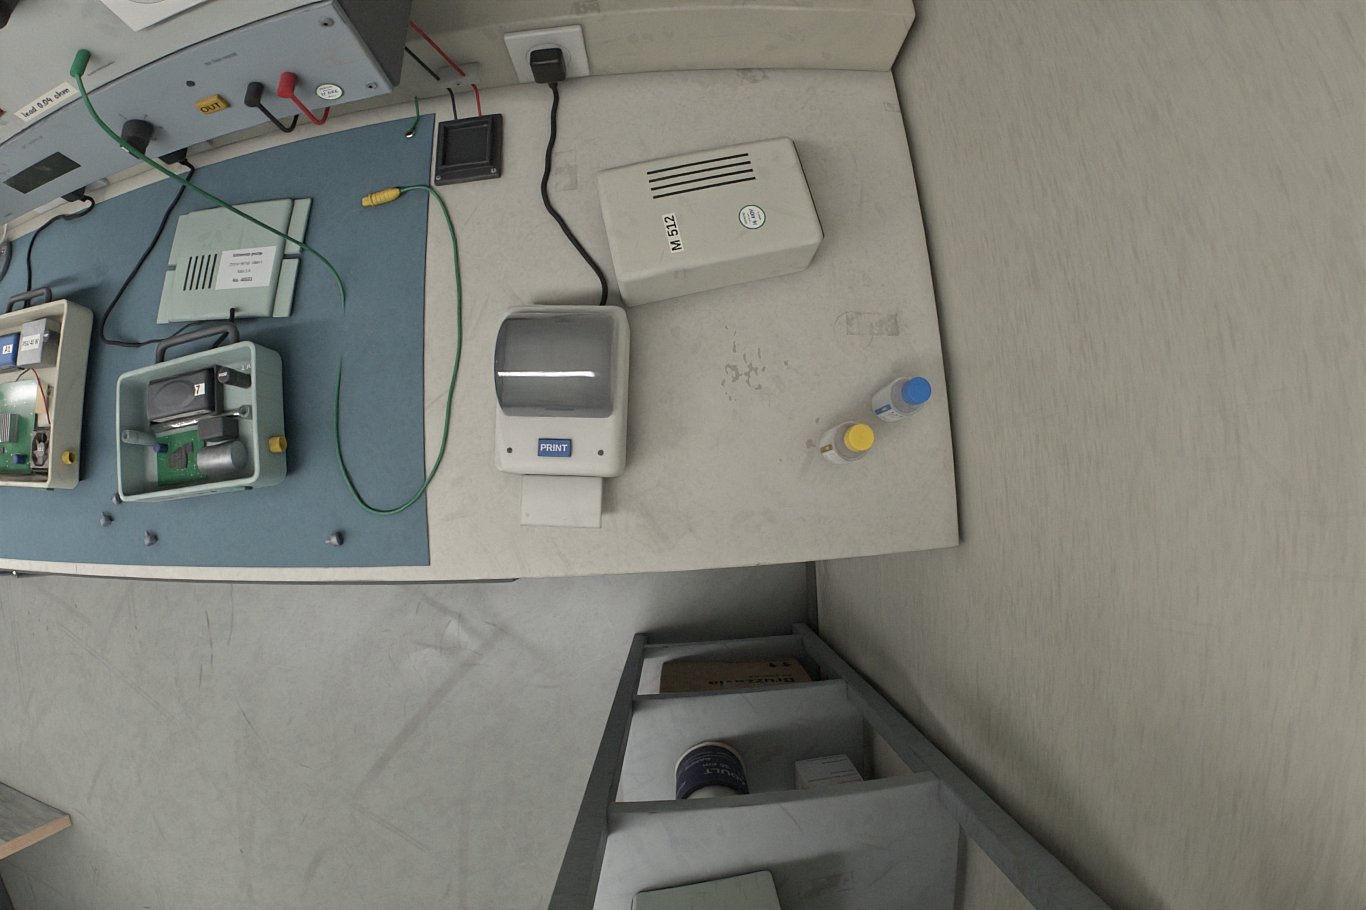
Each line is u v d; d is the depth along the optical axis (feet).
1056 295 1.459
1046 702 1.556
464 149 2.186
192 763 4.833
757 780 3.231
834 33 2.017
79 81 0.869
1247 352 0.842
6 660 4.874
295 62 1.162
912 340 2.159
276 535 2.095
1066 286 1.408
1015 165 1.557
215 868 4.733
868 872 1.939
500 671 4.942
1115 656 1.256
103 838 4.715
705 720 3.260
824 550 2.100
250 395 2.038
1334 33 0.470
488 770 4.870
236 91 1.201
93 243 2.201
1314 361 0.687
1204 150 0.857
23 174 1.158
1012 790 1.705
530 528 2.106
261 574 2.089
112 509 2.100
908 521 2.108
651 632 4.972
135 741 4.838
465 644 4.959
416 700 4.917
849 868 1.941
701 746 3.212
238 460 1.951
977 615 2.026
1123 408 1.229
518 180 2.208
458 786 4.855
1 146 1.001
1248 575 0.853
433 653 4.952
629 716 3.060
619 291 2.172
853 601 3.657
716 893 1.838
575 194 2.202
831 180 2.208
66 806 4.733
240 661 4.929
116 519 2.096
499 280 2.176
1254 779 0.761
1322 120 0.563
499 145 2.189
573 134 2.223
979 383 1.954
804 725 3.257
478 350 2.155
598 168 2.211
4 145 1.002
